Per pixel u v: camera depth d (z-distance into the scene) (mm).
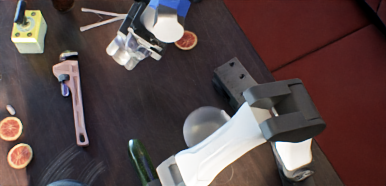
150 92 1347
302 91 882
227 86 1273
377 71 1660
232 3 1800
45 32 1433
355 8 1774
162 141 1287
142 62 1387
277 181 1230
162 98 1338
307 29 1741
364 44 1706
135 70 1378
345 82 1648
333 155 1547
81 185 1175
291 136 853
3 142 1304
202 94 1339
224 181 1236
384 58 1680
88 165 1268
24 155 1283
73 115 1328
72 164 1271
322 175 1232
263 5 1791
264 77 1352
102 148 1286
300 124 839
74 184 1173
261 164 1250
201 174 910
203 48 1398
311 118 856
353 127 1582
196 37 1409
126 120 1316
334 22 1748
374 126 1581
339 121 1593
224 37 1411
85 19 1456
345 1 1786
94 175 1256
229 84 1276
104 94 1351
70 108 1337
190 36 1413
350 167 1527
